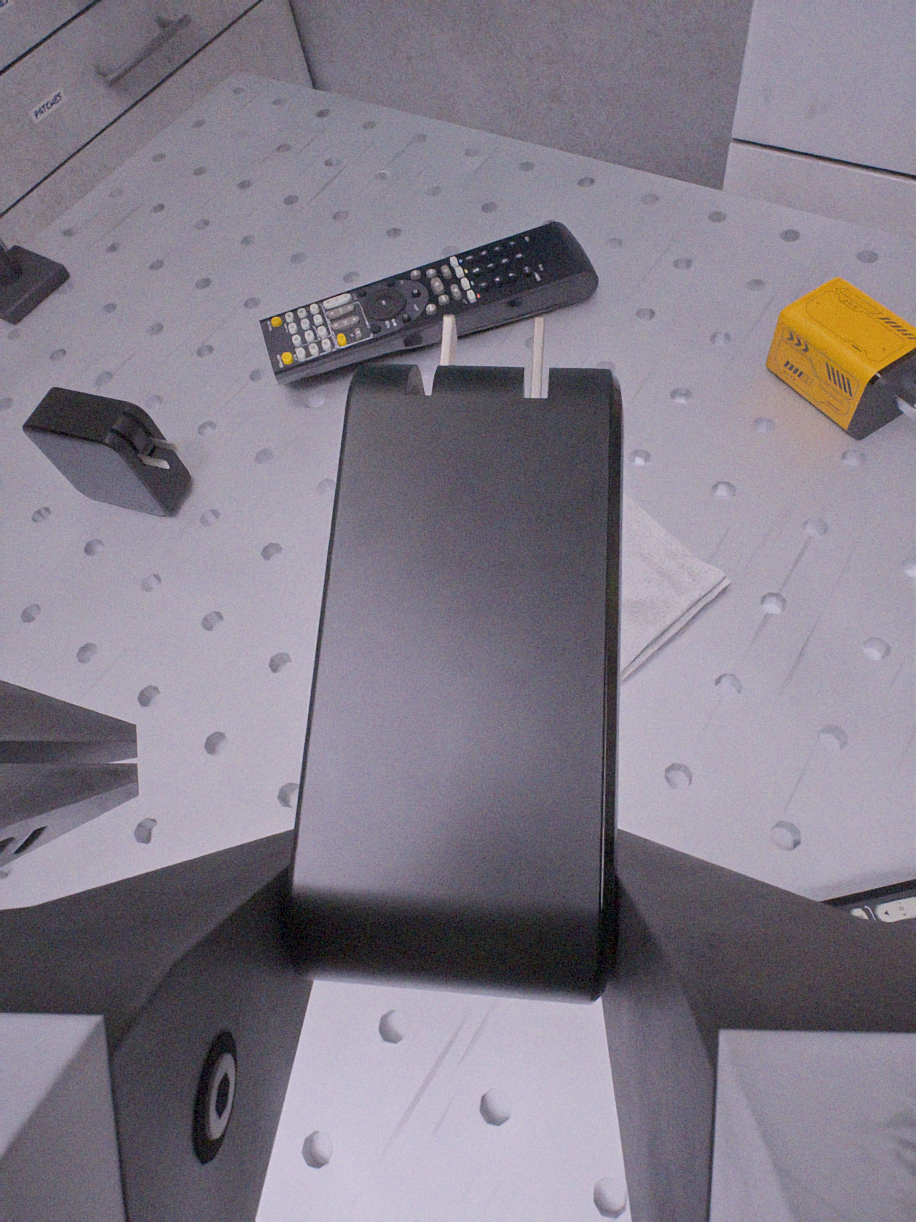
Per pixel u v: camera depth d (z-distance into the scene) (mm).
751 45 537
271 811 377
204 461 492
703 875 73
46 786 93
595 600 77
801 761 354
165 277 586
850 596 388
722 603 396
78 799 94
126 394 531
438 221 573
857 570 394
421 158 613
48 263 595
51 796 93
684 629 392
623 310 504
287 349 490
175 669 423
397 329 487
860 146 550
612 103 1147
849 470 423
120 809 389
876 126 535
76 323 575
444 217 574
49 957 51
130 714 413
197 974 54
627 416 462
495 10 1131
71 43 1030
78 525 481
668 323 493
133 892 67
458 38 1197
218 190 631
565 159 587
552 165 586
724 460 437
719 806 349
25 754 98
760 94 558
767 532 412
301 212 601
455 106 1297
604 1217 286
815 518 413
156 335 556
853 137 548
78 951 52
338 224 588
